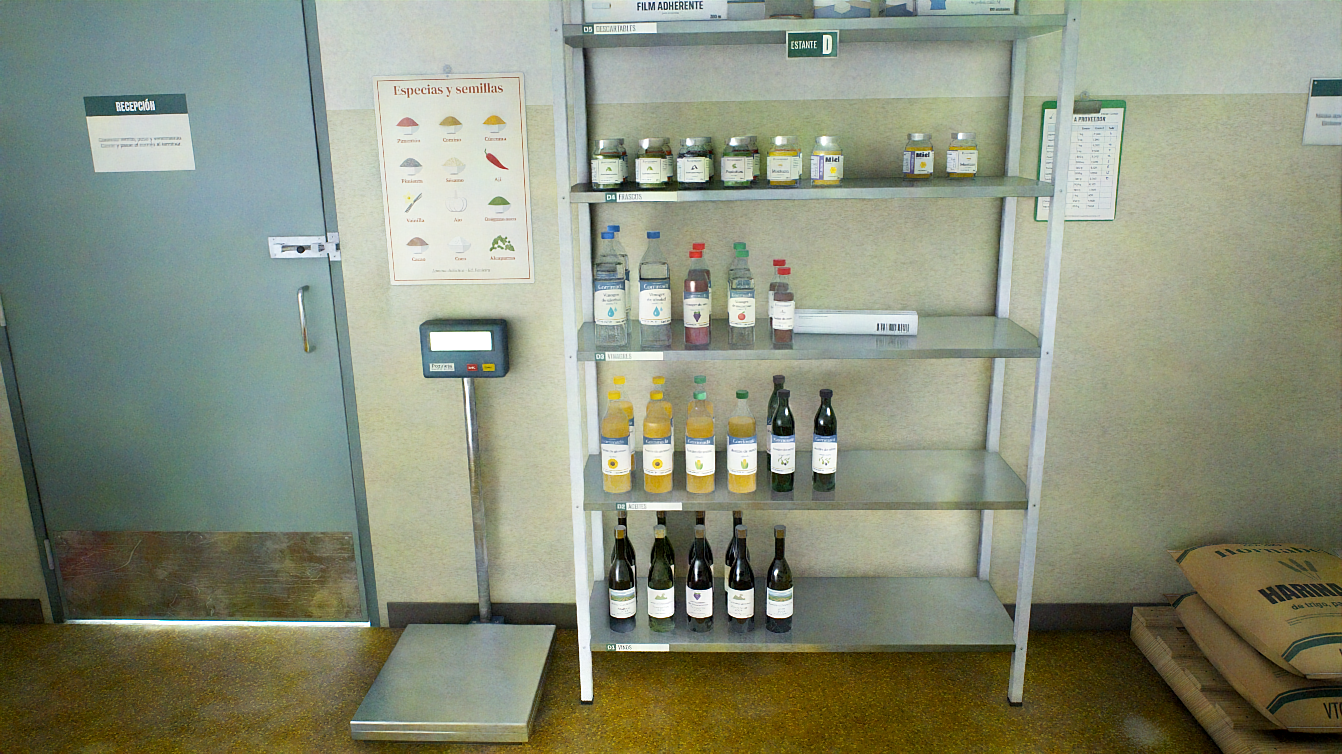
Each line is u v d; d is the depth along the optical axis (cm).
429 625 293.7
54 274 283.4
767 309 277.3
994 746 244.4
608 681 276.8
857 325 252.0
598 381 284.9
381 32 261.7
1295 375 275.9
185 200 276.1
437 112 266.2
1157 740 244.9
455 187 271.3
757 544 296.3
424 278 278.4
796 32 218.9
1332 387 276.4
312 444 294.0
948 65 258.1
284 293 282.1
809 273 274.1
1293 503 286.0
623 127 265.7
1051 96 259.0
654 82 262.3
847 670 279.9
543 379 285.4
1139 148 261.5
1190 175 262.8
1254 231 265.9
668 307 243.0
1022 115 260.6
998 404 277.2
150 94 268.8
